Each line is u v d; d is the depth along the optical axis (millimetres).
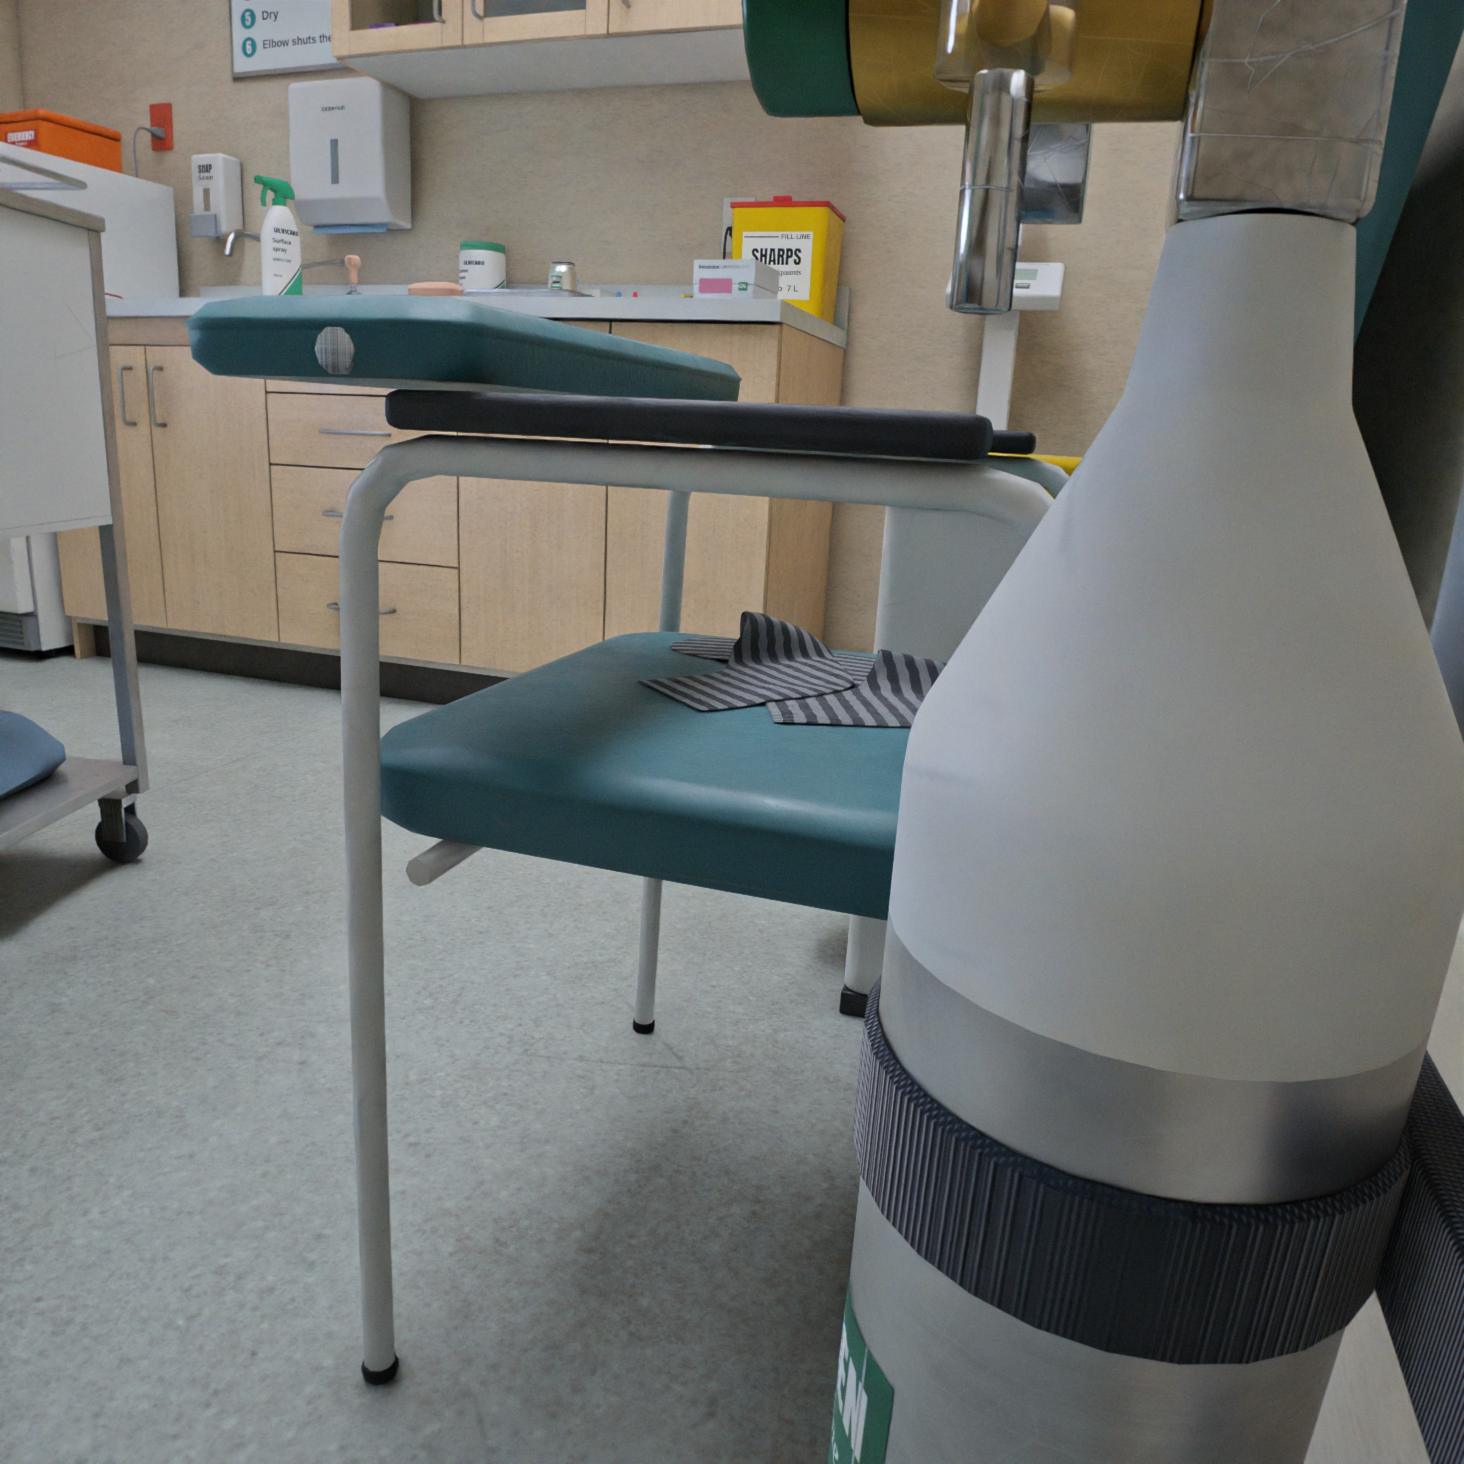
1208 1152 178
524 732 671
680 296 2592
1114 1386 194
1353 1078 177
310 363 532
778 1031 1214
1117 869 172
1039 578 197
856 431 462
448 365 517
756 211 2306
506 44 2275
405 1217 897
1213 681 171
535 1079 1101
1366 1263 192
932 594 1104
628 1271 853
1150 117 189
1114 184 2260
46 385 1284
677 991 1290
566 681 808
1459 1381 163
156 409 2483
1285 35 167
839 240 2395
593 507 2197
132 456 2539
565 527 2228
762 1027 1221
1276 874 164
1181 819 168
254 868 1568
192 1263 831
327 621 2475
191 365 2422
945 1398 215
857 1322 246
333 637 2480
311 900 1476
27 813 1332
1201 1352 186
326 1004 1218
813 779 609
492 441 534
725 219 2529
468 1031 1181
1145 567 180
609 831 601
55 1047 1101
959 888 196
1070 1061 183
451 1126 1019
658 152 2543
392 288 2825
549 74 2460
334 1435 694
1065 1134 186
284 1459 675
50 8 2968
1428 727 175
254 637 2553
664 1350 779
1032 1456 204
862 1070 238
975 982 194
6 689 2455
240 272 2981
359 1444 689
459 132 2683
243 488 2459
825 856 564
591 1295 826
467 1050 1145
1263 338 177
